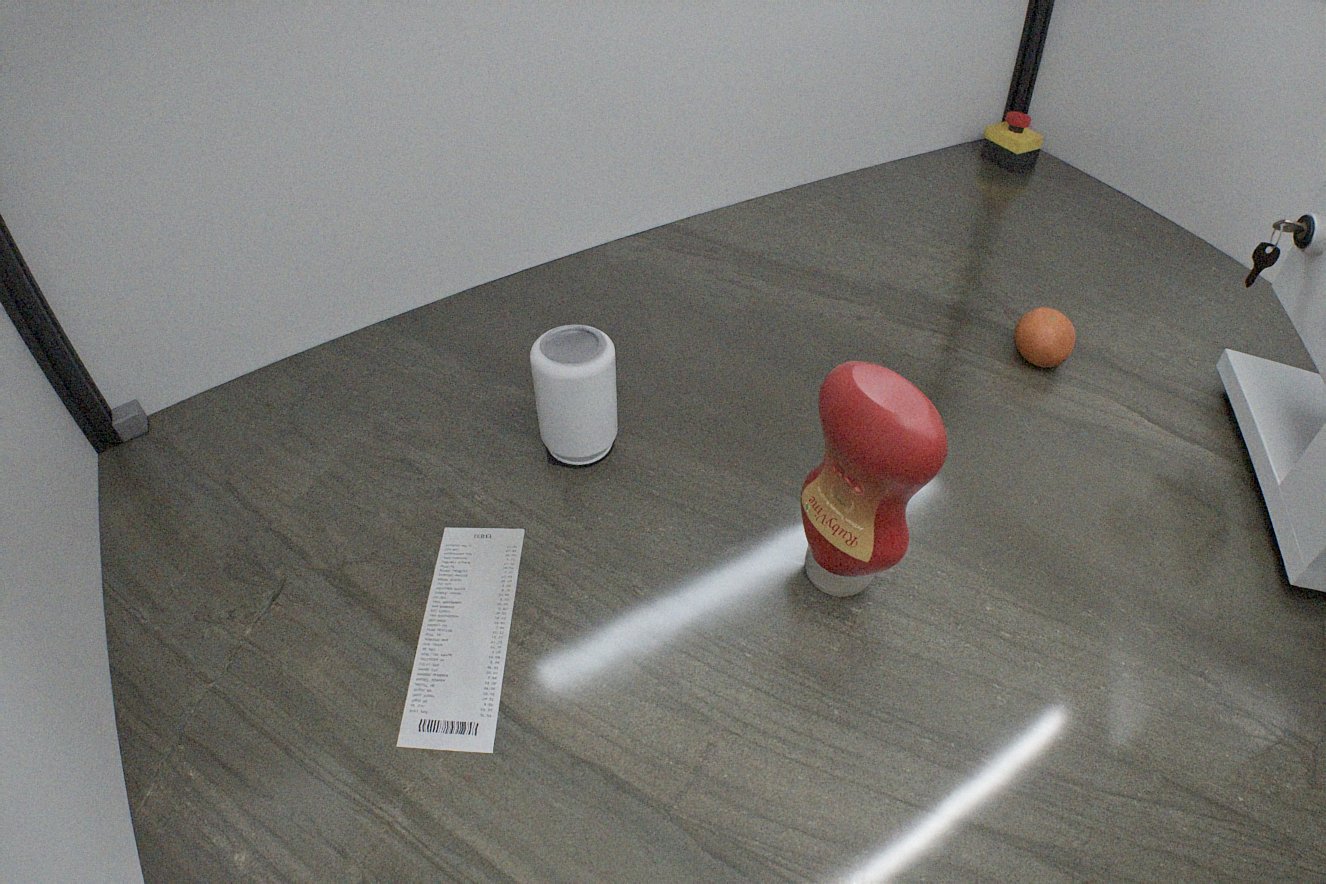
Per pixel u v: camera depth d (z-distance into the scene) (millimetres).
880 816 418
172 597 527
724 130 858
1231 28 752
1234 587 519
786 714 469
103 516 583
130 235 564
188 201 579
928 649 499
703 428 654
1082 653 489
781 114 887
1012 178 1028
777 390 688
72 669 418
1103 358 726
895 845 404
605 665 496
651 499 599
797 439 644
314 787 429
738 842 410
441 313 781
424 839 409
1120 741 439
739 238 881
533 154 748
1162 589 523
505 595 535
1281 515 529
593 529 578
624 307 782
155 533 571
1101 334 755
